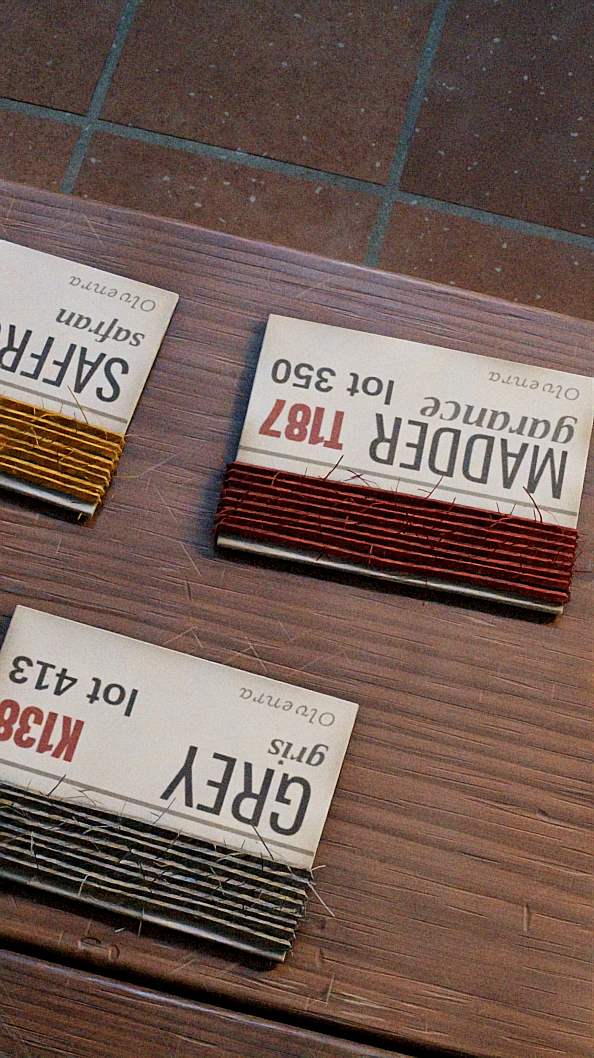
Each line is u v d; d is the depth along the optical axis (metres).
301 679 0.533
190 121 1.523
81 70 1.535
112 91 1.529
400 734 0.528
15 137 1.512
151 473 0.551
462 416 0.558
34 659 0.528
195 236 0.577
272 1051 0.498
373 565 0.541
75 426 0.550
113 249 0.575
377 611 0.540
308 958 0.507
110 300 0.566
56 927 0.507
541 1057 0.500
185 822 0.515
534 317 0.573
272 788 0.519
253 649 0.535
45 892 0.510
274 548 0.542
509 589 0.539
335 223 1.497
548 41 1.562
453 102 1.538
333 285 0.574
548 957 0.509
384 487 0.549
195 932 0.505
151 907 0.505
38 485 0.545
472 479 0.551
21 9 1.553
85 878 0.504
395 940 0.509
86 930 0.507
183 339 0.566
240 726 0.524
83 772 0.518
